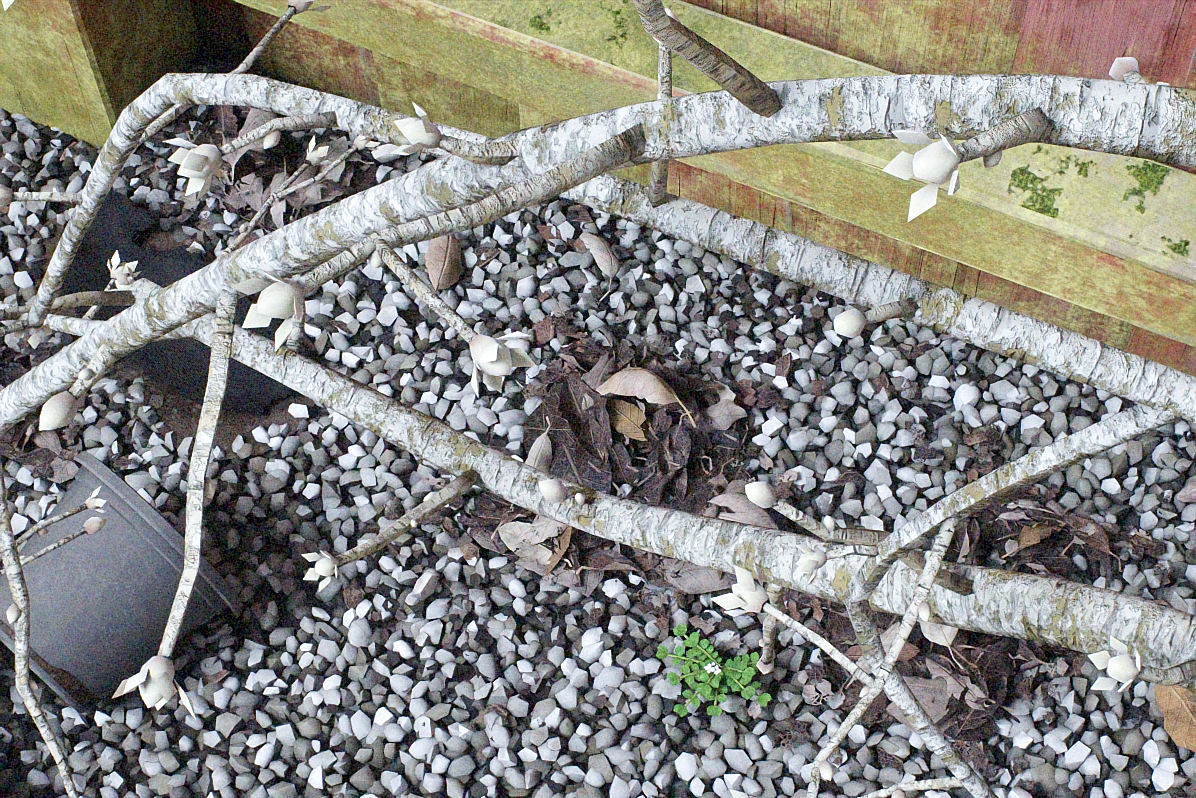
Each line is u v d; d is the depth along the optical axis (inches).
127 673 45.58
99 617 44.47
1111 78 43.21
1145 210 43.97
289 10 27.26
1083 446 21.71
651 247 52.66
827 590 28.42
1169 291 44.28
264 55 55.60
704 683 45.97
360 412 30.98
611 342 50.66
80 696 44.92
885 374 50.75
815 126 17.27
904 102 16.93
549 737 46.32
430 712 46.61
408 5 47.78
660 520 29.82
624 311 51.81
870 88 17.05
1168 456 49.42
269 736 46.50
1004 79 16.75
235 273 20.81
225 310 21.04
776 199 51.38
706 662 46.49
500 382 16.02
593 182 21.90
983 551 48.41
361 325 52.09
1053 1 42.01
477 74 48.64
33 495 49.72
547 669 47.04
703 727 46.40
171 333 32.36
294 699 46.94
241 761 46.11
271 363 31.08
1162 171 43.97
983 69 44.81
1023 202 44.37
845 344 51.53
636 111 17.97
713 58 16.35
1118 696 46.49
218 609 46.16
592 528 30.37
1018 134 16.37
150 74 54.22
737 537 29.14
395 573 48.31
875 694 22.62
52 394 23.41
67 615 44.36
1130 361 21.06
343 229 19.83
